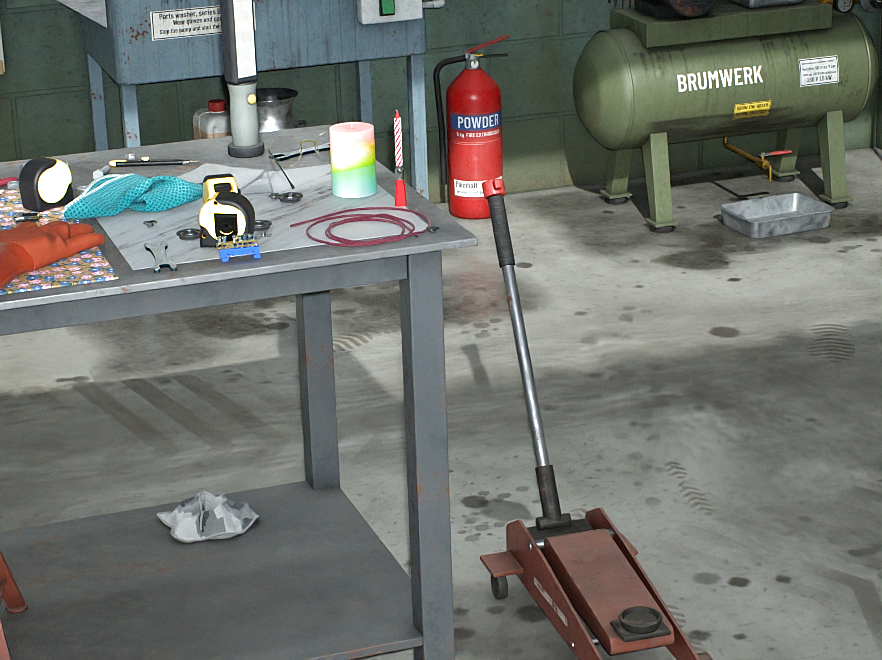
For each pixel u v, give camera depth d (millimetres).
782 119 5832
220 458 4364
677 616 3638
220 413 4595
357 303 5275
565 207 6013
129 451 4416
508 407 4580
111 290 2772
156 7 5076
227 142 3474
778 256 5524
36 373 4876
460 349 4935
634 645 3357
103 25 5128
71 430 4537
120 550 3464
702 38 5680
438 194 6090
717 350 4873
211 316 5211
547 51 6065
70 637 3181
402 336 3026
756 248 5592
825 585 3730
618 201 6024
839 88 5820
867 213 5861
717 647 3528
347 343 4995
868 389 4611
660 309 5157
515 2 5986
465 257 5604
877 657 3478
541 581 3589
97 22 5120
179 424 4542
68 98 5643
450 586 3132
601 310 5164
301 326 3586
